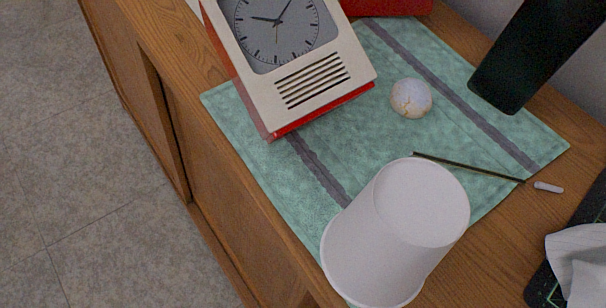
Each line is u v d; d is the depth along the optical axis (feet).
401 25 1.621
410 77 1.479
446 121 1.381
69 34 5.438
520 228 1.203
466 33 1.630
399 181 0.856
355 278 0.978
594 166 1.324
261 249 2.409
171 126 2.849
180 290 3.782
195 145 2.660
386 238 0.800
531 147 1.337
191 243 4.018
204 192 3.293
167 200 4.246
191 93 1.423
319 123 1.358
